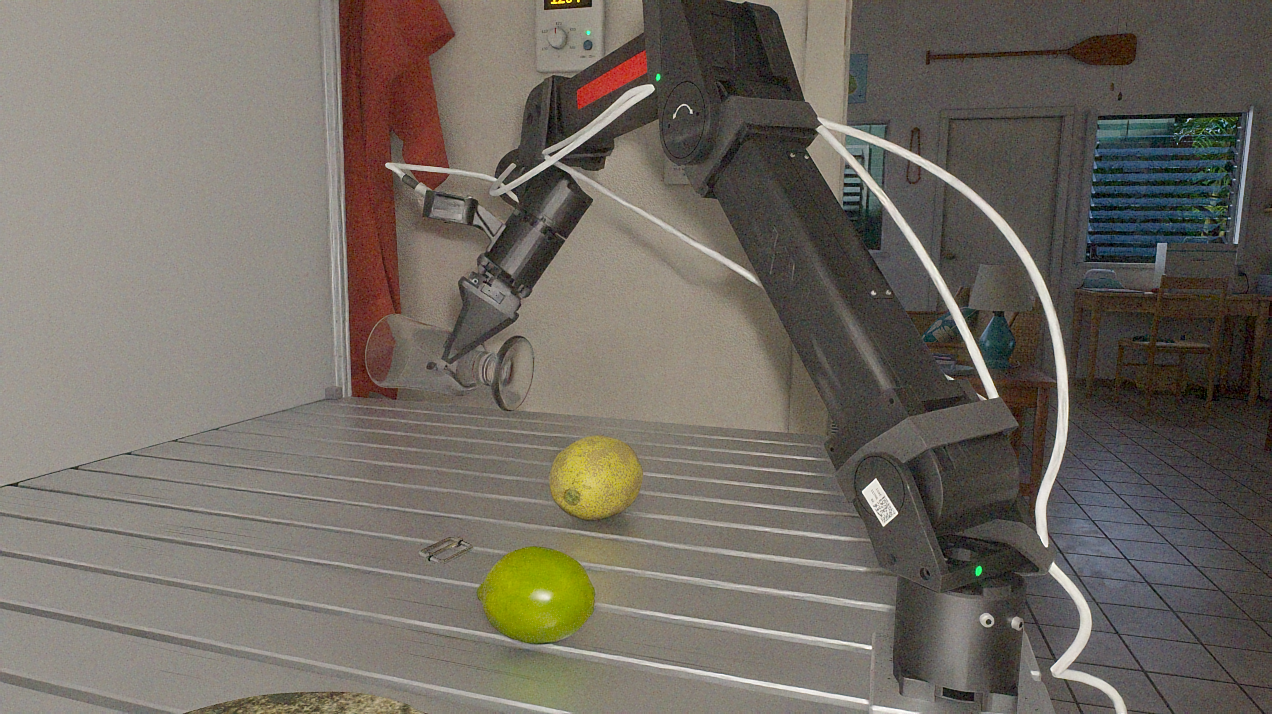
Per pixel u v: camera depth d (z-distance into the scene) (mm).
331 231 1190
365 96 1280
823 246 456
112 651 466
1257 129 5675
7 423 769
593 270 1394
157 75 904
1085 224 6030
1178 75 5809
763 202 480
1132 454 4134
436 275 1473
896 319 444
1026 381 2969
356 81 1347
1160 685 1939
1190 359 6019
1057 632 2200
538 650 484
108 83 848
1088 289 5815
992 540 407
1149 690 1917
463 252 1453
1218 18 5703
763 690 443
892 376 414
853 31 6334
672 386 1384
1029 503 3054
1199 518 3158
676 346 1373
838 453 433
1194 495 3455
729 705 421
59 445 819
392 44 1284
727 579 579
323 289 1191
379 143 1362
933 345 3562
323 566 602
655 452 929
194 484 793
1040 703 395
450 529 671
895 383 411
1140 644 2140
